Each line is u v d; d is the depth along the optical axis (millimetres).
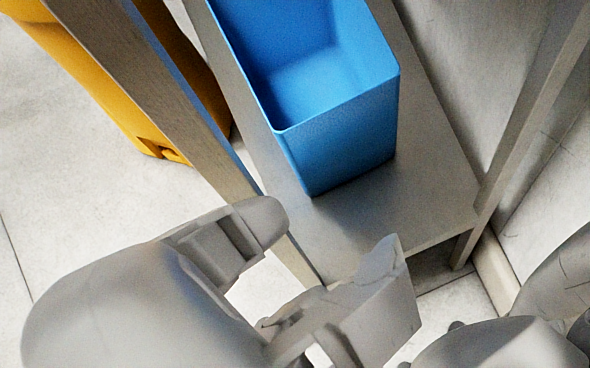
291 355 69
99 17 163
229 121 893
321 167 537
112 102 705
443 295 855
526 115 381
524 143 426
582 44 313
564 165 480
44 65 937
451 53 636
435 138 614
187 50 729
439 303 853
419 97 623
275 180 607
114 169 902
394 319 85
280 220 139
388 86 458
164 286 58
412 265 865
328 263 588
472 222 597
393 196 602
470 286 857
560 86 354
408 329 93
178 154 846
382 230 594
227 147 261
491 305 851
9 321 857
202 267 101
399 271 80
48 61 938
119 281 57
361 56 553
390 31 639
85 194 895
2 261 875
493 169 487
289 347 68
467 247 721
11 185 898
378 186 604
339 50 629
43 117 920
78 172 902
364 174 607
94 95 706
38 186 898
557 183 507
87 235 882
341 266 587
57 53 616
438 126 616
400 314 86
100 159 906
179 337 51
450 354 172
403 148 612
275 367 66
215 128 248
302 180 547
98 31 167
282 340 72
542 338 131
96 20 164
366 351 80
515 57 489
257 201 129
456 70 642
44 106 924
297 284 862
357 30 523
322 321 73
